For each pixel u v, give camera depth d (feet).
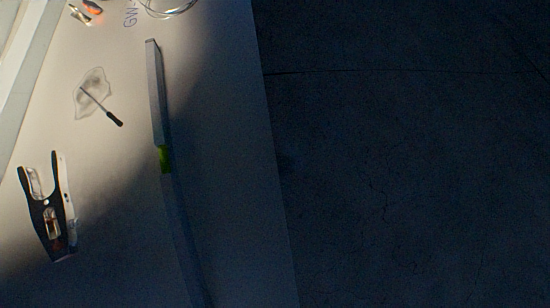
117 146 1.385
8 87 1.302
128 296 1.097
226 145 1.461
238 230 1.302
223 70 1.641
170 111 1.500
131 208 1.272
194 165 1.400
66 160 1.310
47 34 1.581
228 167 1.417
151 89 1.362
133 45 1.657
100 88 1.508
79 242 1.157
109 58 1.600
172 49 1.668
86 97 1.474
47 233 1.077
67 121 1.398
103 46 1.635
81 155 1.335
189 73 1.609
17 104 1.330
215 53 1.685
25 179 1.153
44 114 1.395
